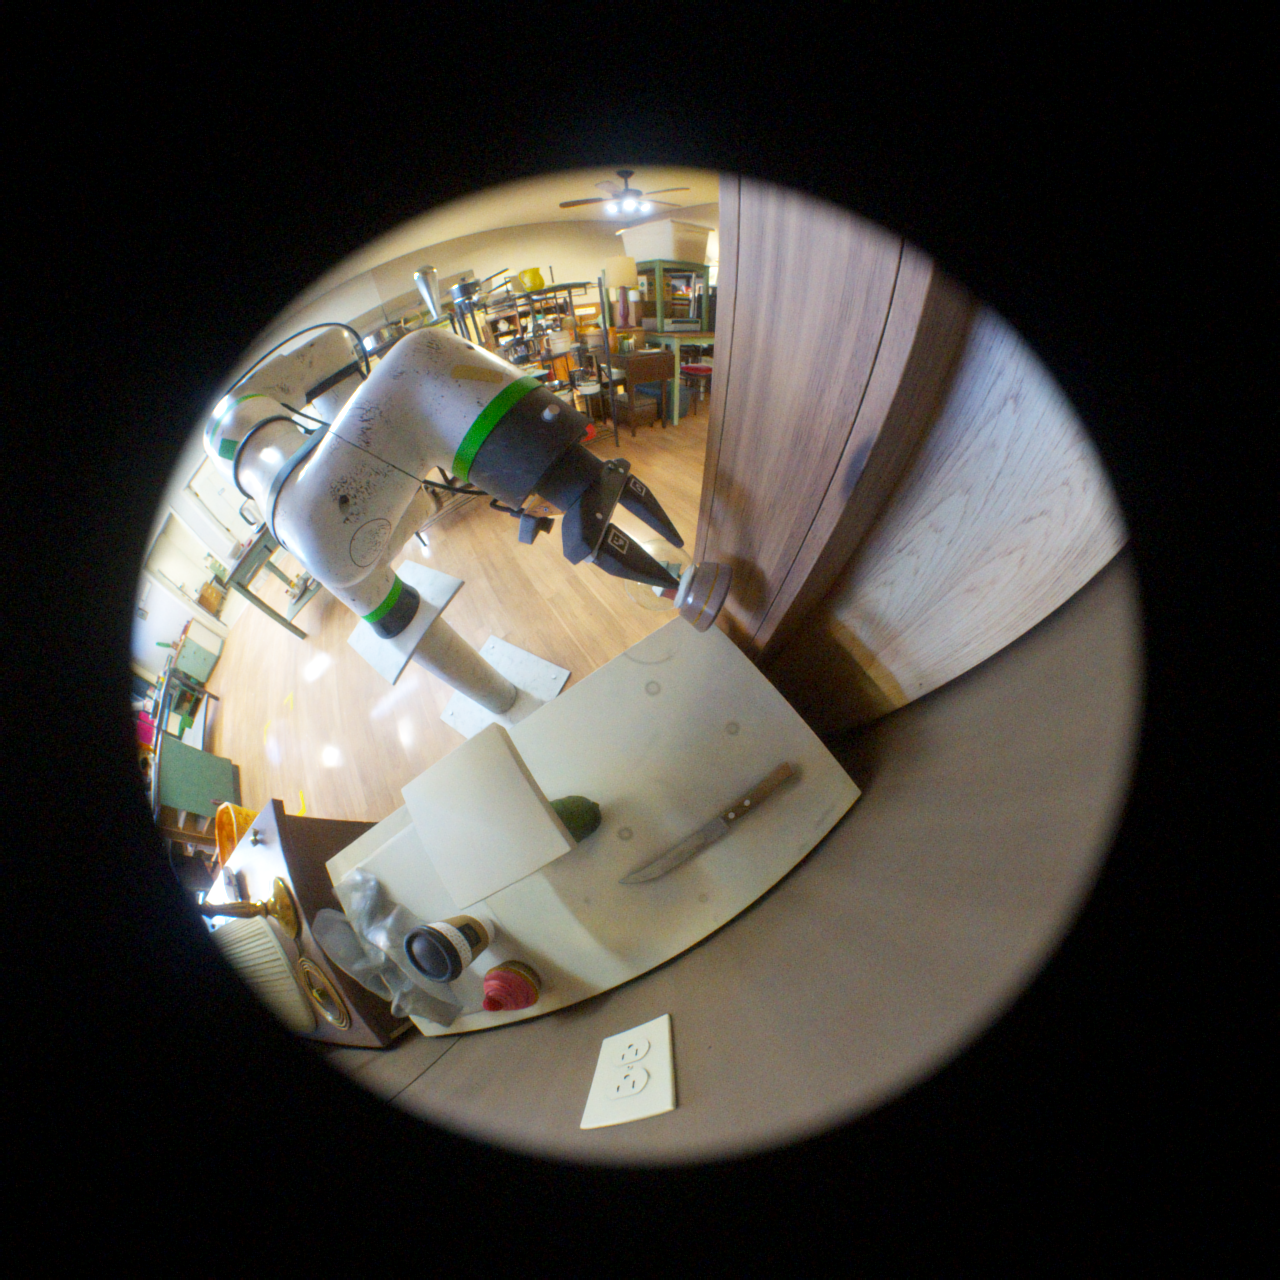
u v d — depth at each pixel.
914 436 0.150
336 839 0.367
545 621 1.366
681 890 0.270
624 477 0.257
